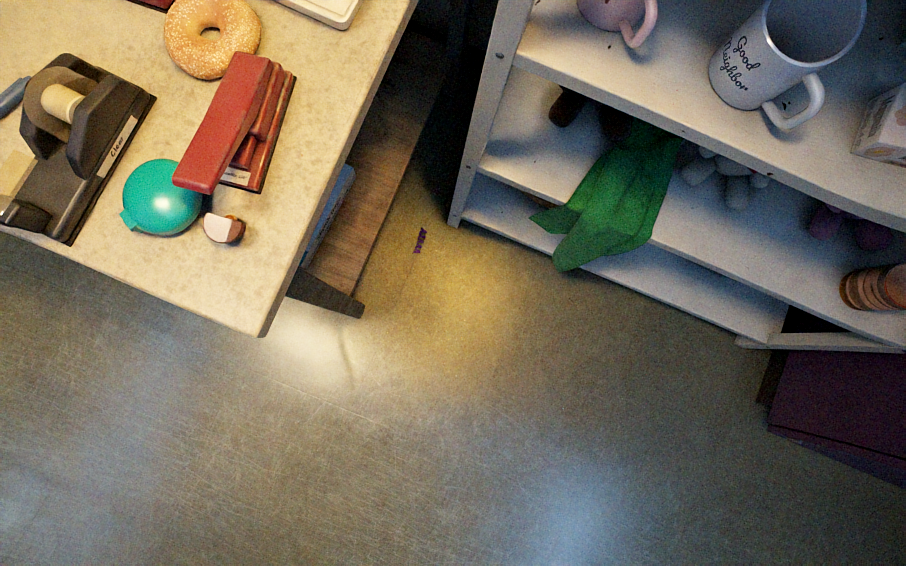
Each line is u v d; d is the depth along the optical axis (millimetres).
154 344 1331
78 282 1338
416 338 1359
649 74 541
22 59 475
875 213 547
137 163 470
